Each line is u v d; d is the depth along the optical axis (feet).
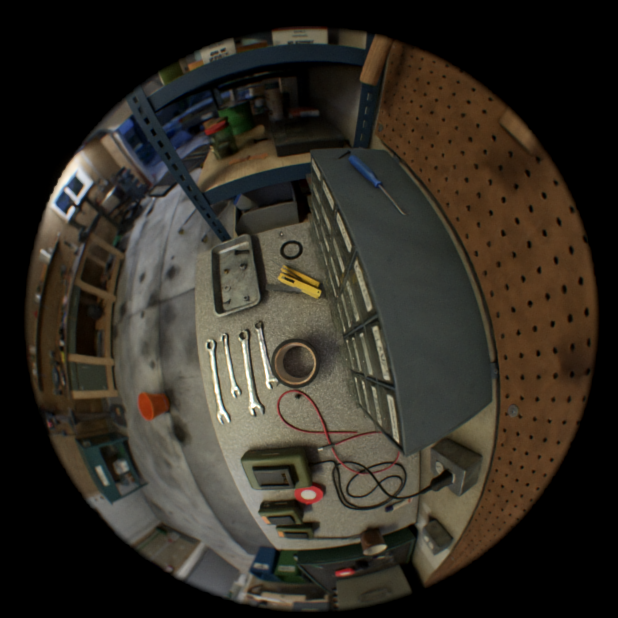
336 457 1.170
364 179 0.709
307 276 1.513
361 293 0.768
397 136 0.548
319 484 1.145
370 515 1.015
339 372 1.352
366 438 1.231
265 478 0.989
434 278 0.593
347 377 1.342
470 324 0.552
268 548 2.639
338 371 1.353
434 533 0.423
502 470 0.225
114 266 4.672
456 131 0.227
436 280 0.592
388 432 0.679
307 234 1.602
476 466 0.428
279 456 1.078
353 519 1.013
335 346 1.392
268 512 0.922
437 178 0.488
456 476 0.483
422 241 0.628
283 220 1.887
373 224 0.644
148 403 3.582
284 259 1.552
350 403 1.300
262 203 2.001
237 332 1.432
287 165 1.046
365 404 1.083
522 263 0.251
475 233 0.428
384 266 0.605
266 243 1.594
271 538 0.933
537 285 0.204
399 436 0.607
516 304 0.312
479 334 0.542
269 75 0.763
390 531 0.904
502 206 0.249
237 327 1.440
